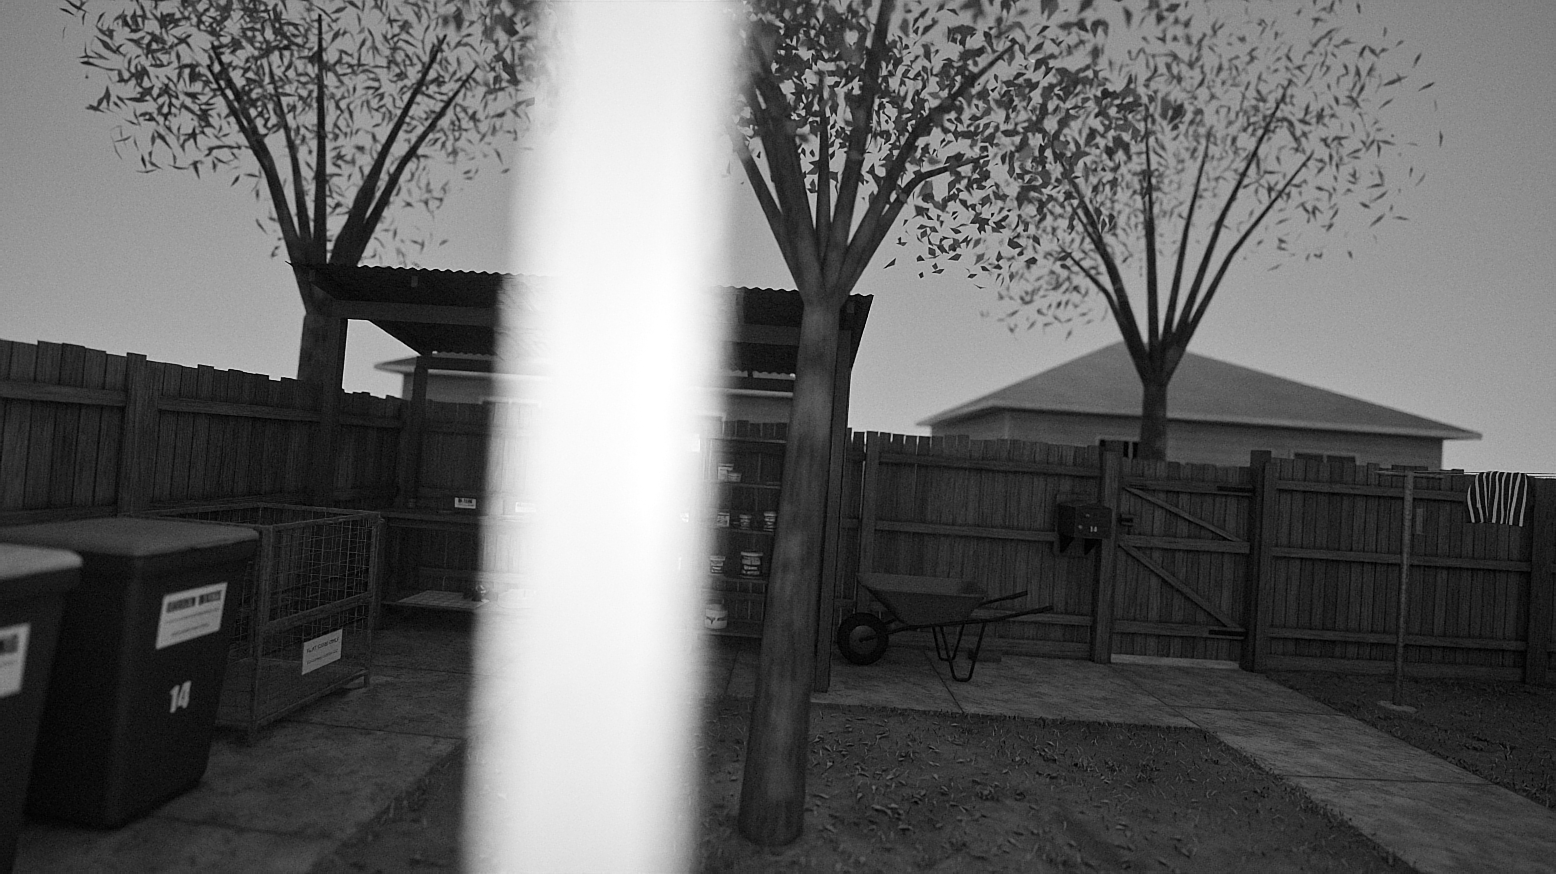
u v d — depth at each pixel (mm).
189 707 2586
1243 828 2939
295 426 4548
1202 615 5653
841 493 4490
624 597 352
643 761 349
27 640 1939
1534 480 5650
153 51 6611
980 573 5733
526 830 350
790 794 2656
